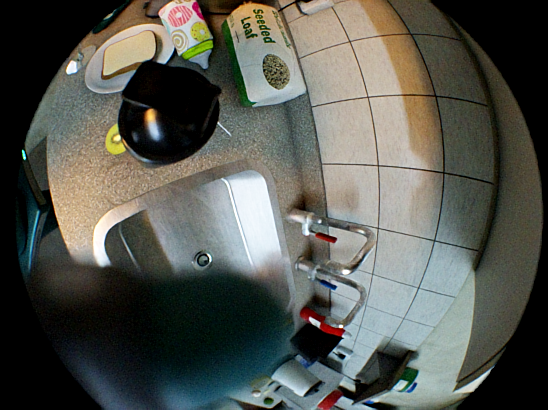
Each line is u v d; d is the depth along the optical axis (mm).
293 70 259
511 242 64
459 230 225
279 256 508
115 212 210
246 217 544
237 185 507
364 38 193
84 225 164
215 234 533
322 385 662
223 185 526
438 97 165
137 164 227
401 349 422
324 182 457
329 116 363
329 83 318
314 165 446
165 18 94
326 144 405
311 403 548
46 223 154
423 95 188
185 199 452
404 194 311
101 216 191
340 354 679
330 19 201
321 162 438
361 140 336
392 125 270
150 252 397
